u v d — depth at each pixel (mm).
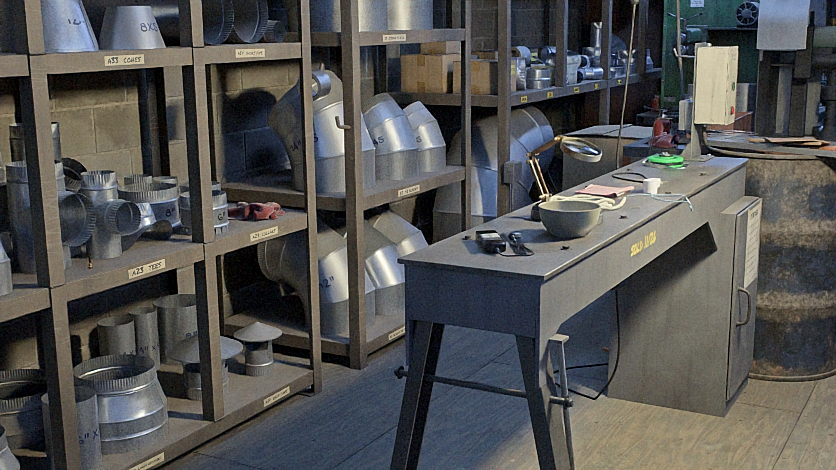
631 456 3300
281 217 3649
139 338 3809
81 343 3882
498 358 4263
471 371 4110
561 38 5721
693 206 3156
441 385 3957
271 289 4895
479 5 6536
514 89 5404
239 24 3596
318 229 4354
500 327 2180
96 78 3825
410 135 4506
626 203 2892
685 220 3088
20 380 3454
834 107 4645
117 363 3344
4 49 2723
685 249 3560
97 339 3951
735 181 3643
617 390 3787
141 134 4054
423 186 4463
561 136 2625
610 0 6318
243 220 3602
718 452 3322
